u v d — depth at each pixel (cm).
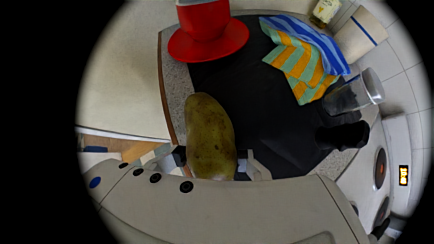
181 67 13.5
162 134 66.7
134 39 10.9
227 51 13.3
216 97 13.7
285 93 15.8
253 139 13.6
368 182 17.1
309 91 16.0
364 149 18.3
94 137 53.3
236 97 14.2
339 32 18.7
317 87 16.1
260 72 15.7
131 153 72.5
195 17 7.9
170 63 13.2
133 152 73.5
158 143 84.0
